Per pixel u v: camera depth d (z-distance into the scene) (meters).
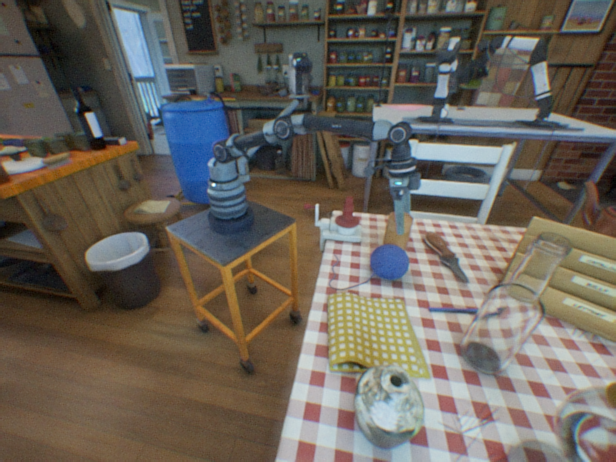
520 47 1.560
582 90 2.611
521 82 2.673
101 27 3.156
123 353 1.262
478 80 1.790
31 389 1.119
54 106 2.789
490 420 0.375
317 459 0.338
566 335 0.492
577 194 2.792
